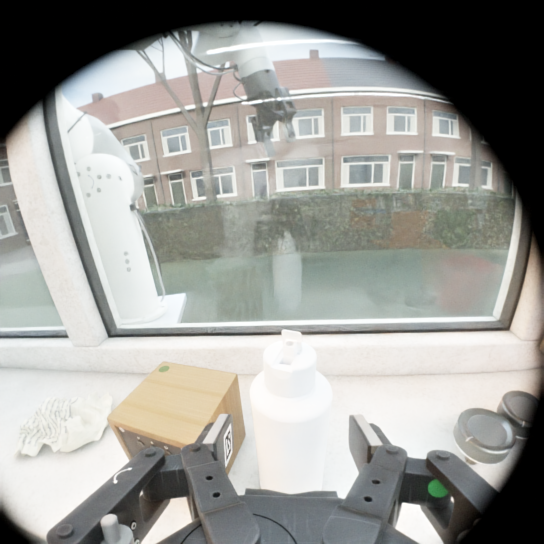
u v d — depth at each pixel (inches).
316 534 2.57
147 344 15.19
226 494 3.00
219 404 8.49
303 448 6.74
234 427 9.95
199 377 9.75
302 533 2.60
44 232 12.30
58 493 9.32
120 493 3.29
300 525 2.72
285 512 2.94
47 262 13.11
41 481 9.78
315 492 3.30
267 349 6.87
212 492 3.04
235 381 9.62
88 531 2.58
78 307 14.23
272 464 7.38
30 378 16.57
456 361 12.64
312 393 6.70
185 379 9.73
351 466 9.53
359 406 12.09
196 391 9.09
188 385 9.41
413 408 11.53
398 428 10.72
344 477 9.18
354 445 5.20
